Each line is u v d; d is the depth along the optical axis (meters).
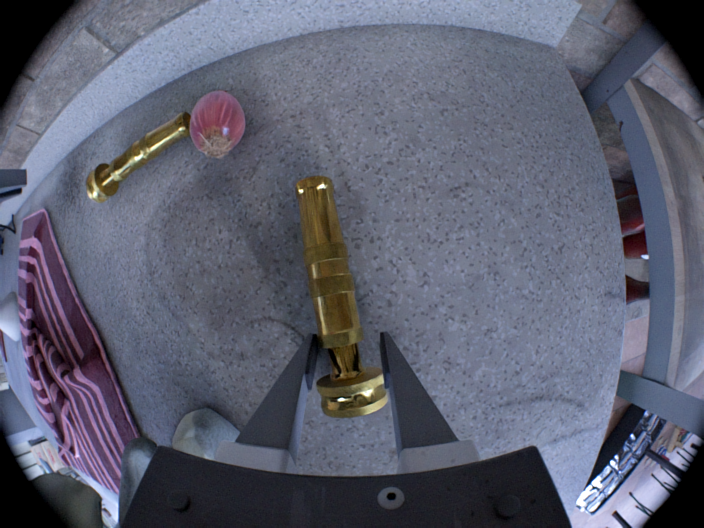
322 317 0.132
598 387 0.133
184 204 0.173
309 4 0.136
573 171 0.143
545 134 0.147
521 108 0.149
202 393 0.165
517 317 0.145
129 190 0.183
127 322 0.177
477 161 0.152
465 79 0.155
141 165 0.169
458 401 0.147
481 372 0.146
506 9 0.121
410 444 0.075
